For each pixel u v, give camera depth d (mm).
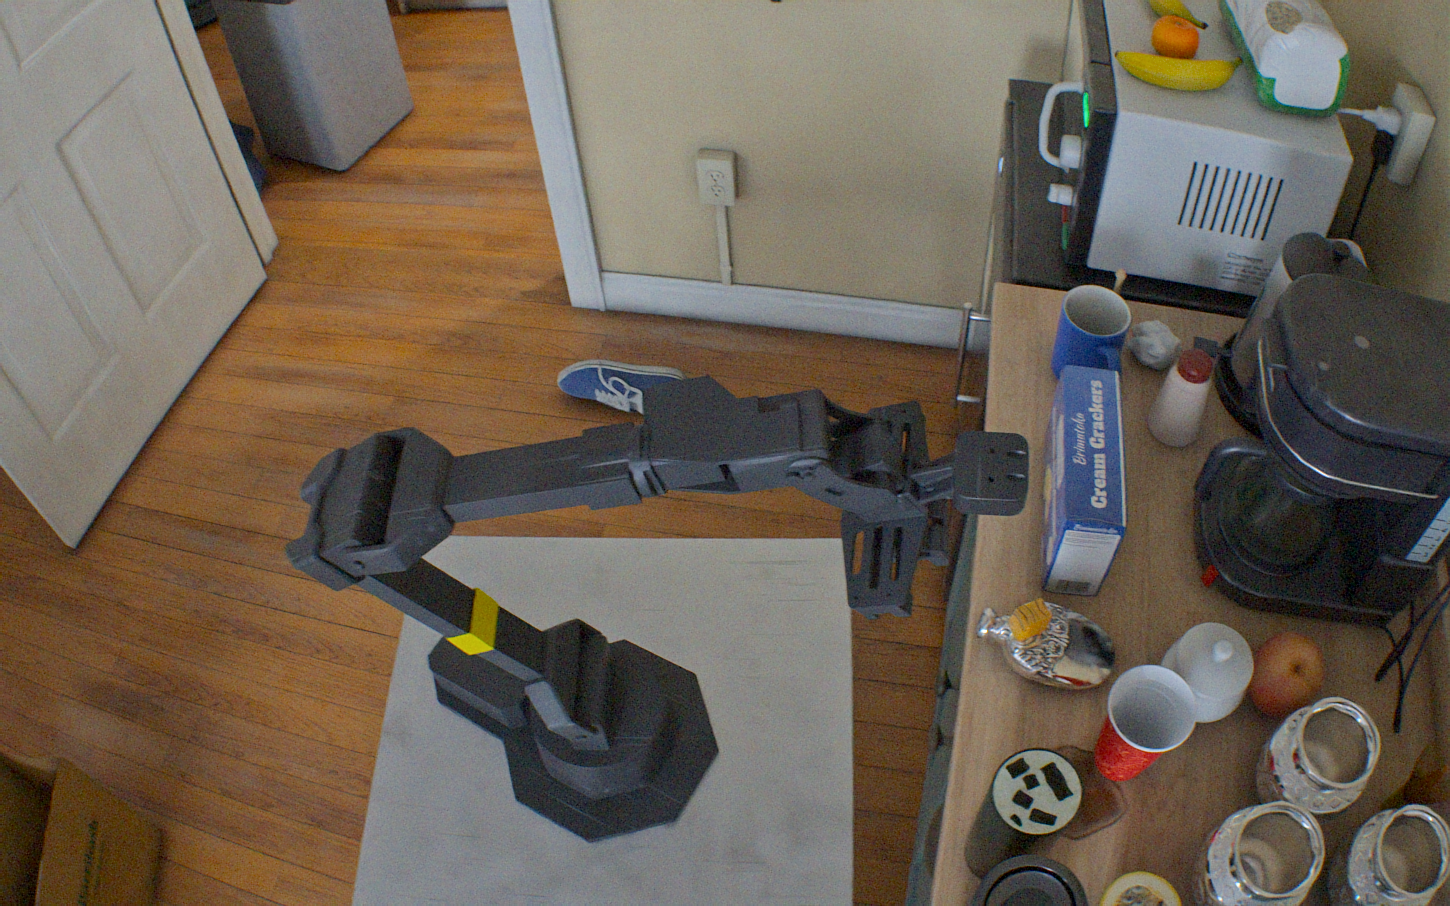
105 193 2049
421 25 3498
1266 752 816
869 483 670
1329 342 786
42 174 1850
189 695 1951
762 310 2415
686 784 998
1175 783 875
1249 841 816
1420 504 790
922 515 707
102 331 2148
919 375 2332
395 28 3507
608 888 945
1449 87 1000
